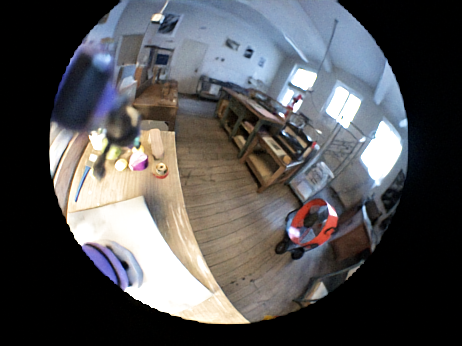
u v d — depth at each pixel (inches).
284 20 57.01
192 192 47.48
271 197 62.35
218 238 34.20
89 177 5.80
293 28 64.09
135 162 10.69
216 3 55.48
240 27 102.45
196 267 5.91
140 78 37.49
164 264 4.64
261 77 184.24
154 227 7.40
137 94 38.44
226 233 37.12
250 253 31.22
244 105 73.37
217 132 98.38
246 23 96.41
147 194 10.19
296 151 58.83
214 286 4.30
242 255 29.87
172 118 45.55
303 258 28.46
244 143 82.17
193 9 60.47
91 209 3.54
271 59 160.30
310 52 95.12
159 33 71.18
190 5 53.15
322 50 61.64
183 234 8.62
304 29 47.83
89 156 7.34
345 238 24.89
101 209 4.68
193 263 6.21
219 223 40.09
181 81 139.03
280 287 14.36
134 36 55.82
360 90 58.06
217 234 35.59
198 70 137.24
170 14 54.59
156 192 11.03
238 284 17.36
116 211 5.97
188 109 113.57
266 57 154.96
